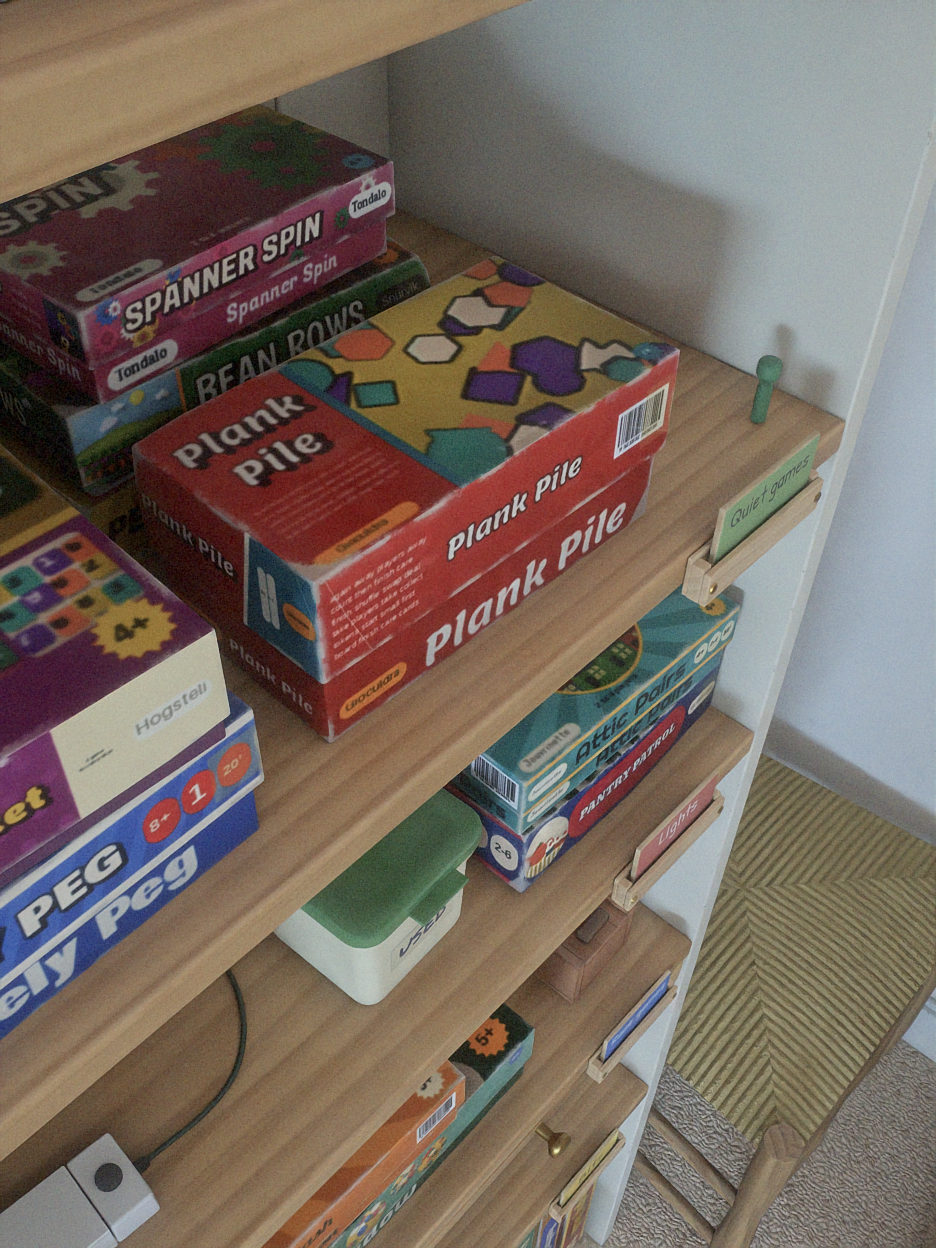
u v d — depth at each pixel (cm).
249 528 42.6
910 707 141.4
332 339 50.9
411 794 46.6
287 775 46.4
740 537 57.0
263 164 53.2
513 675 50.2
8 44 21.1
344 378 49.0
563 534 52.5
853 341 60.3
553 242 70.5
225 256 48.8
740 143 58.8
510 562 50.4
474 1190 86.8
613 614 52.9
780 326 62.8
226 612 48.0
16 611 35.7
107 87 21.3
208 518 44.0
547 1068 92.0
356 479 44.6
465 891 71.9
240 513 43.1
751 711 80.1
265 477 44.6
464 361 50.1
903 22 50.6
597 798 72.8
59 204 50.3
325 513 43.3
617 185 65.2
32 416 49.9
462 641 50.9
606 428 49.8
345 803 45.6
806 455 58.2
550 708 67.7
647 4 58.3
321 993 67.2
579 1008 95.5
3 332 50.4
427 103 71.5
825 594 141.4
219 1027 65.7
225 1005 66.6
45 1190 57.5
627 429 51.2
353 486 44.3
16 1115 37.3
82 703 33.3
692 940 100.0
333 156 53.8
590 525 53.9
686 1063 125.4
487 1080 83.8
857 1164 160.8
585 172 66.2
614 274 68.6
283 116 56.6
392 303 57.8
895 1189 158.7
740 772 84.2
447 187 74.0
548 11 62.3
